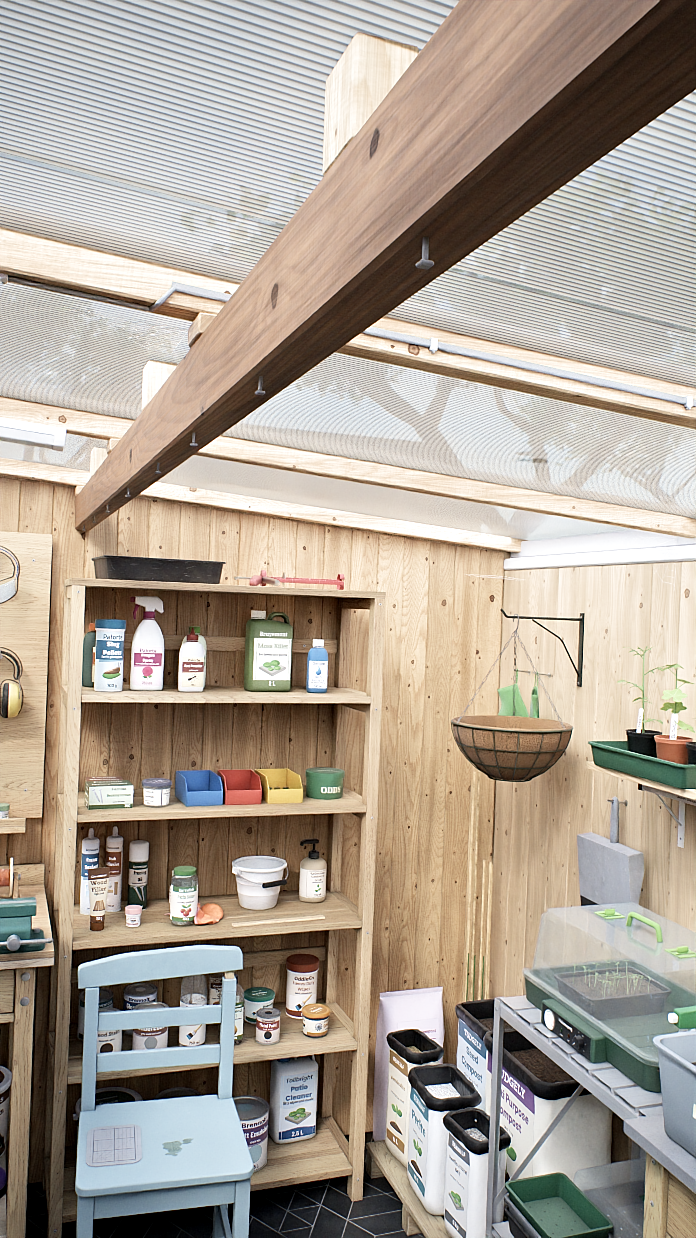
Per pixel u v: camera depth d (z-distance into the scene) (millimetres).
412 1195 2942
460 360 1298
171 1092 3141
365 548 3402
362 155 644
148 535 3155
